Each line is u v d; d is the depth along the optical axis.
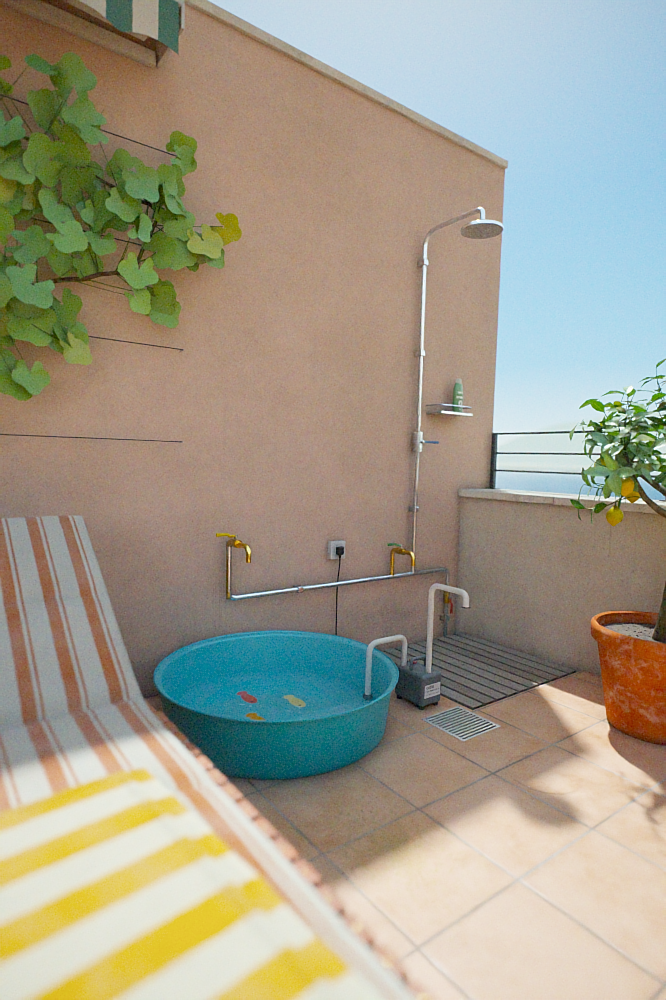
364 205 2.680
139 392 2.126
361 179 2.659
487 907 1.225
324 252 2.567
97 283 2.011
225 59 2.228
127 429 2.110
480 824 1.506
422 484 3.045
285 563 2.566
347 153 2.602
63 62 1.728
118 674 1.367
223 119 2.241
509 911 1.216
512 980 1.054
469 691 2.382
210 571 2.350
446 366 3.087
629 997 1.026
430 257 2.957
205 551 2.331
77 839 0.814
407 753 1.861
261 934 0.664
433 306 2.996
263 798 1.594
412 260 2.885
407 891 1.265
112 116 2.000
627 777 1.753
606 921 1.196
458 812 1.555
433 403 3.049
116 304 2.055
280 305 2.453
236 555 2.416
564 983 1.051
